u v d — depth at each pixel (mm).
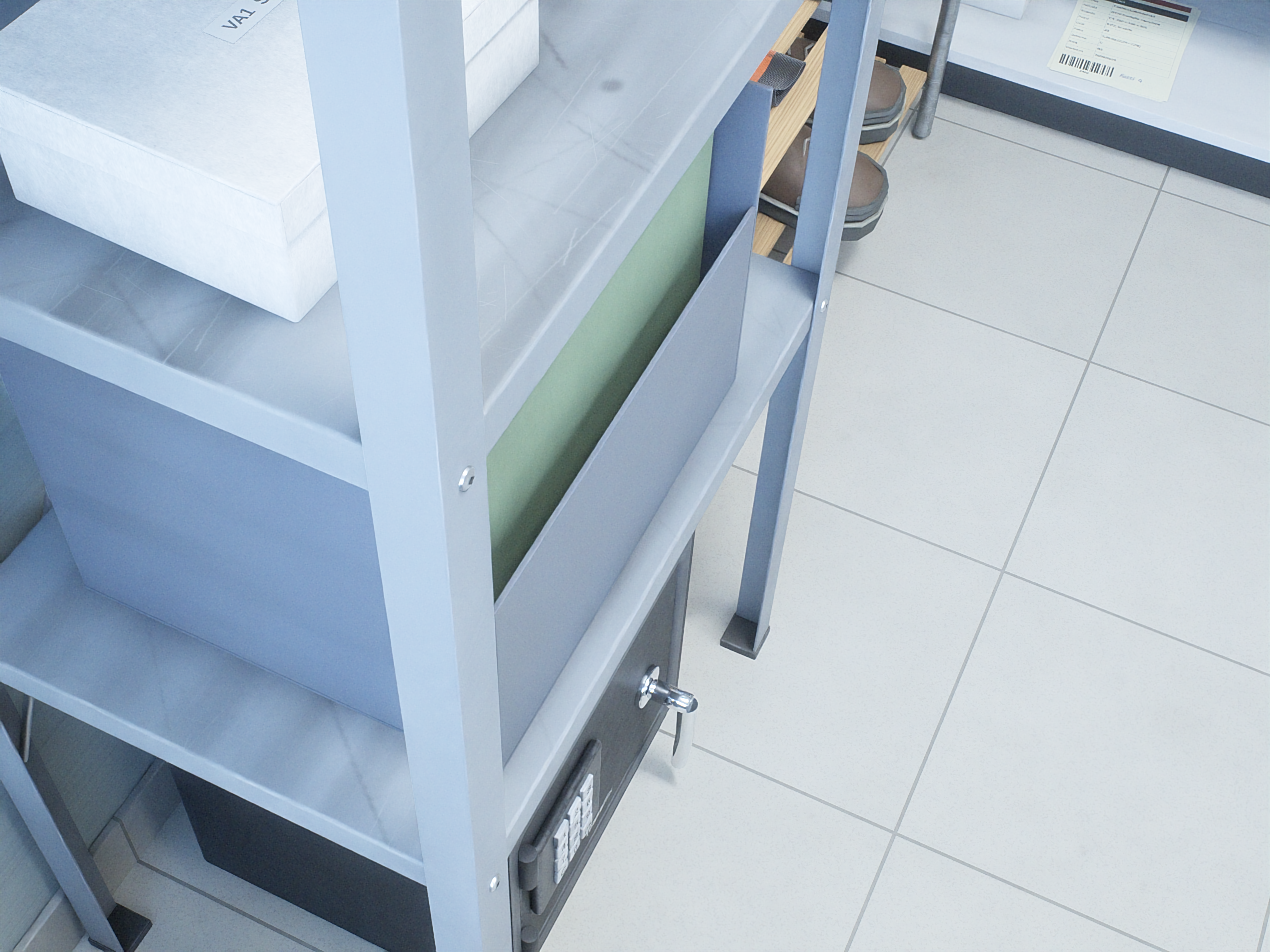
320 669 975
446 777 825
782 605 1659
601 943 1432
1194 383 1871
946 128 2131
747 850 1492
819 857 1490
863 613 1657
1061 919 1463
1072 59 2056
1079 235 2015
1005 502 1753
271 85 659
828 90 1120
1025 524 1736
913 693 1602
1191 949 1450
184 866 1460
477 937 975
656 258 977
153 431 853
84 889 1297
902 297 1937
